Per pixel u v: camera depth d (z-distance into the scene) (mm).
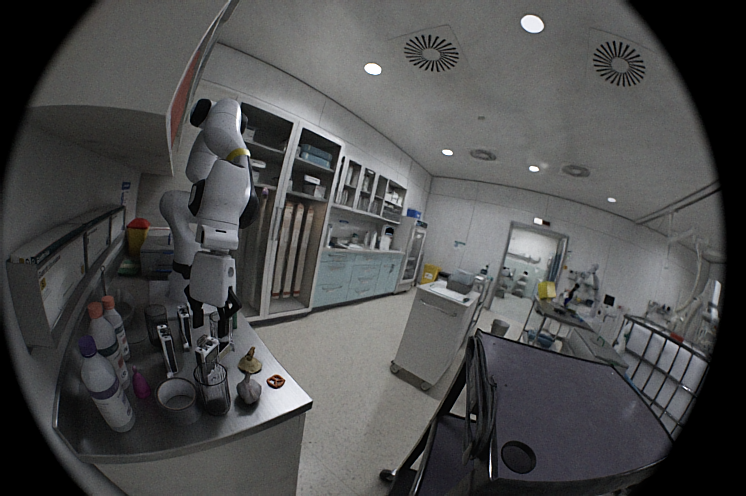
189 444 199
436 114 2465
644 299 1832
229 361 453
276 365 503
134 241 766
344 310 3077
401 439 1105
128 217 798
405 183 4630
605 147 1267
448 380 1837
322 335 2275
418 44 1292
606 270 2659
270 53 1628
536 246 6884
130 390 216
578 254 3158
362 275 3307
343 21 1155
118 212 426
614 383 272
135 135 175
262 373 456
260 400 372
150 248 665
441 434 567
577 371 380
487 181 4501
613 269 2531
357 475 799
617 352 585
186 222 592
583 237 3075
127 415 150
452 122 2537
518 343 565
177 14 75
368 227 4063
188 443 200
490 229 4559
